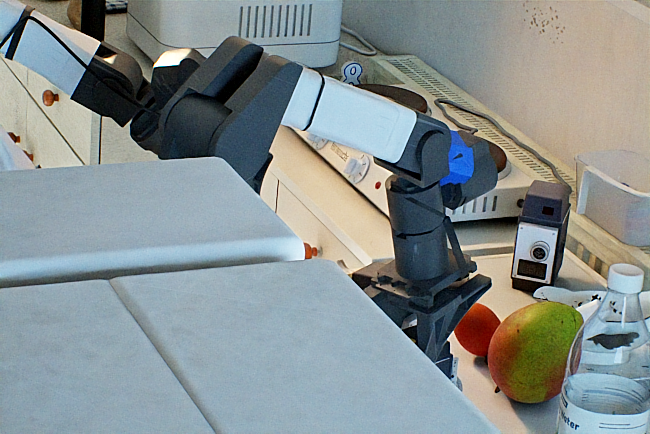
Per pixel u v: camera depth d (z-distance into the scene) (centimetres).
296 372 37.9
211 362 37.9
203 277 41.8
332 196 268.5
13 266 42.0
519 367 207.8
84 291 40.7
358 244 252.9
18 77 346.4
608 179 246.6
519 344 207.5
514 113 291.9
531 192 239.4
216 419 35.8
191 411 36.0
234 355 38.3
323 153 278.1
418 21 320.7
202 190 47.1
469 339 220.6
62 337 38.5
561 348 206.9
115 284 41.1
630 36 259.6
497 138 282.8
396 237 190.8
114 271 42.9
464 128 281.1
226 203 46.4
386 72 309.7
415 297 190.4
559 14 276.9
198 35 306.1
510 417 210.7
